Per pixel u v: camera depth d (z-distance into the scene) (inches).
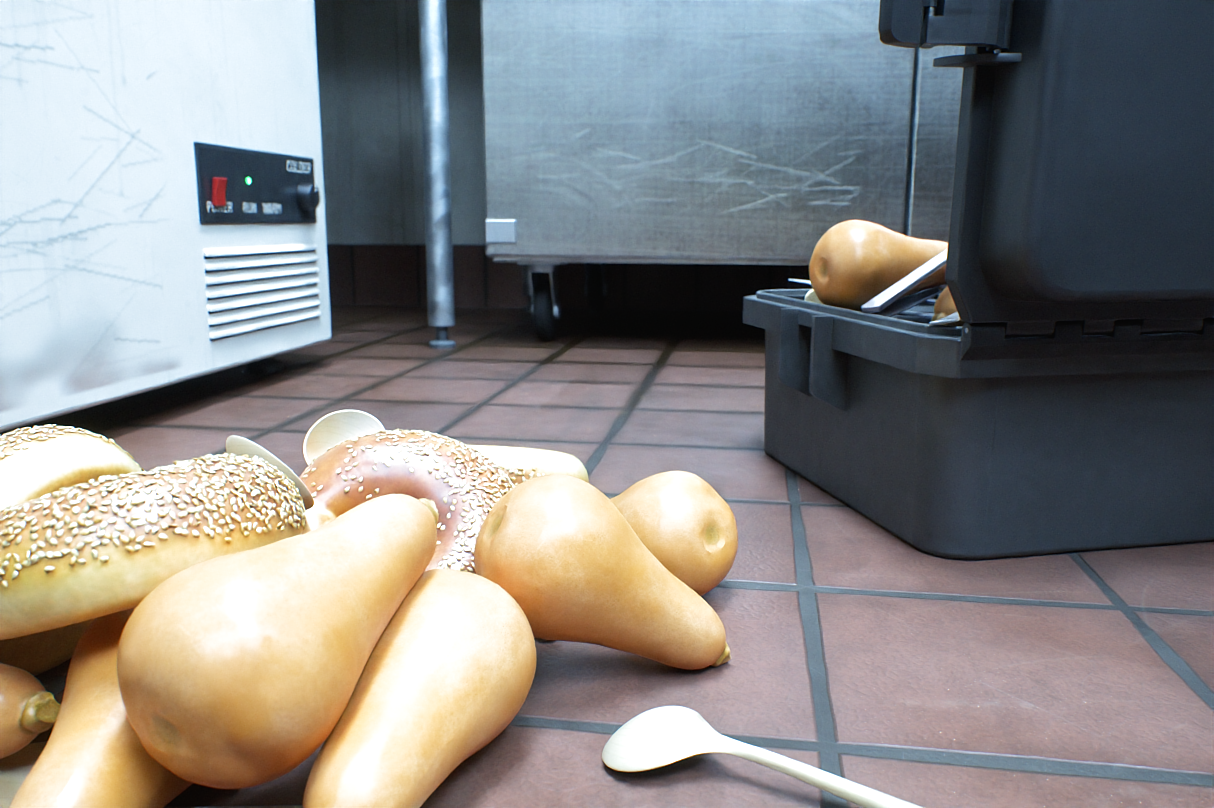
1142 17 17.44
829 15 50.89
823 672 16.35
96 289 32.02
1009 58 17.85
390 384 45.01
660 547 18.17
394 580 12.46
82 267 31.32
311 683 10.52
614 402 40.65
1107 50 17.43
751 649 17.22
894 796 12.82
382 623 12.22
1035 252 18.04
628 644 15.49
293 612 10.69
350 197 85.74
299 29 45.47
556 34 53.31
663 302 82.75
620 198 54.43
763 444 33.05
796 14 51.14
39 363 29.56
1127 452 21.89
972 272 19.35
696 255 54.37
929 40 17.26
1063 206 17.94
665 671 16.37
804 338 27.14
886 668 16.50
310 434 19.14
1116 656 16.97
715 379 46.62
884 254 25.67
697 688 15.78
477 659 12.64
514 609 13.60
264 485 13.28
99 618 12.82
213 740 10.20
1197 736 14.34
